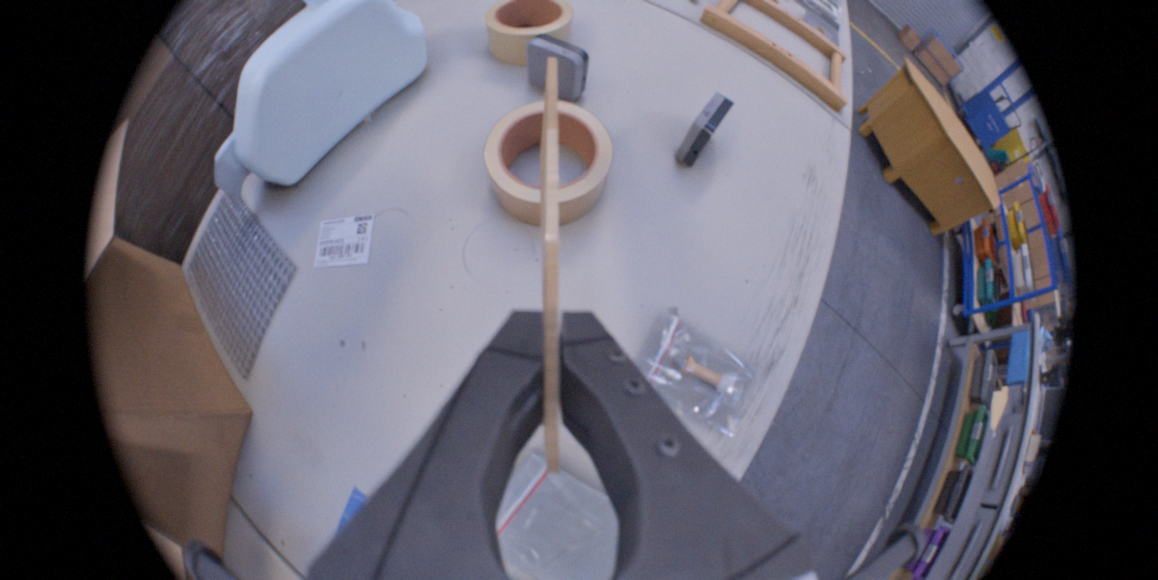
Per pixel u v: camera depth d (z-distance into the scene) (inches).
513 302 10.95
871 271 45.89
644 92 13.26
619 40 14.01
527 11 12.90
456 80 12.76
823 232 12.61
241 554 6.77
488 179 11.79
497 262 11.18
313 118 9.40
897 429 40.21
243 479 8.12
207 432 6.19
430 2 14.22
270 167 9.02
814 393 40.56
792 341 11.43
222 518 6.81
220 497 6.85
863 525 35.96
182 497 4.18
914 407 41.36
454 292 10.86
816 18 17.04
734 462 10.34
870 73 62.64
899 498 37.17
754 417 10.73
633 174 12.27
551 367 3.71
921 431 40.41
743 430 10.61
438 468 2.04
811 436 39.19
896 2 76.02
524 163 12.03
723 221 12.19
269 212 10.83
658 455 2.30
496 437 2.34
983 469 38.89
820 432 39.39
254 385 9.27
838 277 44.79
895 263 47.09
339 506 8.76
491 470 2.29
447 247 11.16
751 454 10.45
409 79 12.07
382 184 11.47
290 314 10.10
